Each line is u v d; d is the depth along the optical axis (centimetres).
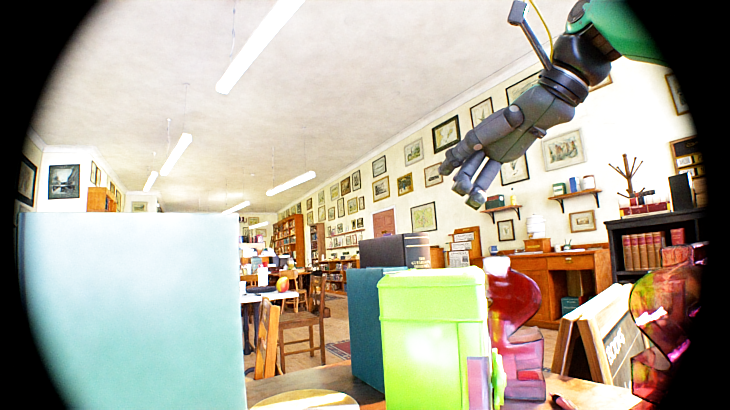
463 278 28.9
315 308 311.9
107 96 398.6
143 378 18.4
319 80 427.6
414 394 29.7
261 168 811.6
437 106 526.5
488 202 436.2
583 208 336.8
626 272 160.8
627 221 159.3
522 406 36.9
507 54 382.0
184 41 318.3
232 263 22.3
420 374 29.6
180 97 433.6
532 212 394.5
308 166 821.1
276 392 47.4
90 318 17.3
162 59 342.6
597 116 318.6
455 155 43.9
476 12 307.1
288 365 278.5
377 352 46.6
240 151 678.0
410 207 617.4
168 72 370.0
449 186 525.1
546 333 315.7
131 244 19.1
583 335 47.2
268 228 1500.8
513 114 37.5
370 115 547.3
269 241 1495.4
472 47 368.1
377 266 55.4
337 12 302.1
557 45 33.0
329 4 290.2
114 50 308.6
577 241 343.0
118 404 17.3
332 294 841.1
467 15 311.9
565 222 355.9
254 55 227.5
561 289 342.4
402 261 48.9
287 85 433.8
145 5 255.5
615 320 56.8
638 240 156.7
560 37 32.8
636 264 157.1
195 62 358.5
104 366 17.3
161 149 621.2
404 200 634.5
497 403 27.0
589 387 38.8
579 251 300.3
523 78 399.1
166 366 19.2
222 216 22.4
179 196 1052.5
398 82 445.2
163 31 296.8
